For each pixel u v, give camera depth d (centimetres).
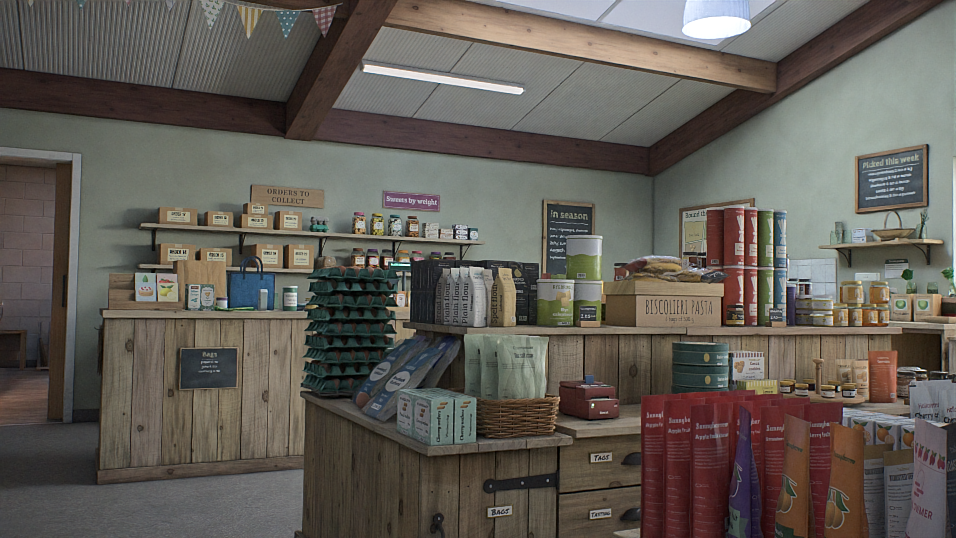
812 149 696.2
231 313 456.5
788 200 718.0
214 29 586.7
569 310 279.6
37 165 1080.0
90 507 380.5
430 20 569.6
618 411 250.5
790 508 105.3
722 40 670.7
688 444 125.7
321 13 534.1
